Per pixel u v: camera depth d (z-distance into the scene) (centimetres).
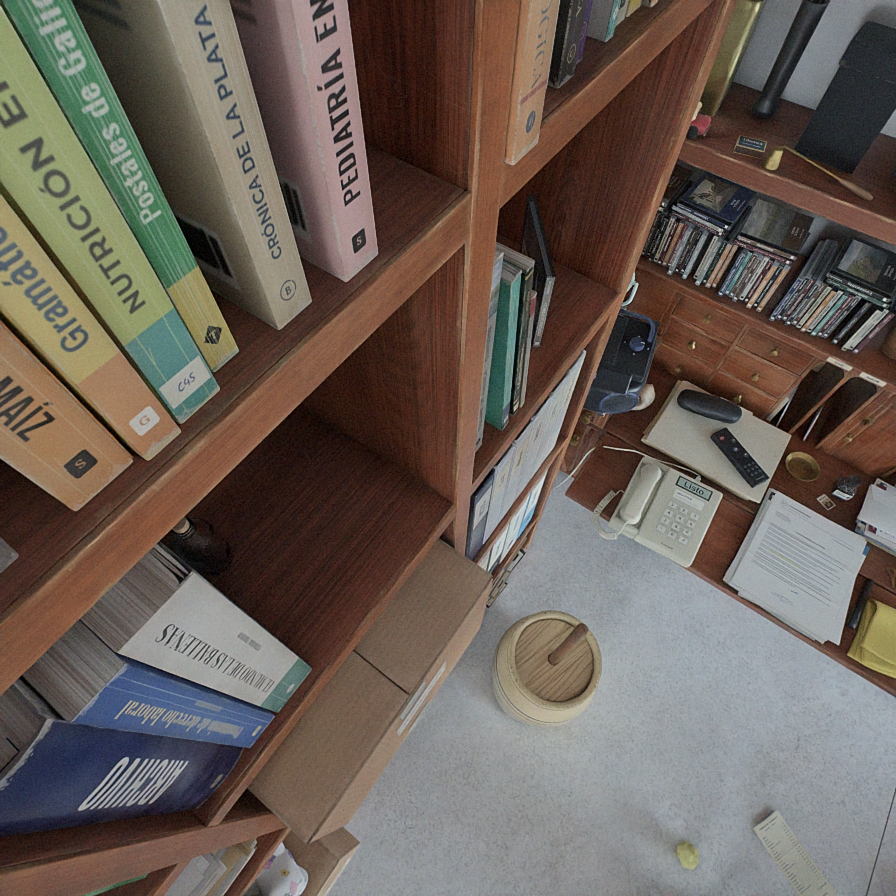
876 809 141.0
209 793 49.7
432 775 143.5
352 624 58.0
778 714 151.3
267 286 23.1
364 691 65.5
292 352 24.5
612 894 132.1
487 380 57.0
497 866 134.5
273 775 61.3
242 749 52.1
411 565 61.8
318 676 55.6
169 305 19.2
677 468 144.4
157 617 28.6
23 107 13.0
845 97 101.5
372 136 31.3
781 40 115.0
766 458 141.7
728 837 137.8
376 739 63.1
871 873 134.6
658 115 60.9
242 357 24.4
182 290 20.4
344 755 62.3
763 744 147.8
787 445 148.1
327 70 19.3
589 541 174.7
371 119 30.4
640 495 132.7
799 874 134.3
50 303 15.6
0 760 25.8
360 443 68.5
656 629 161.9
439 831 137.7
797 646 160.0
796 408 153.9
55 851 30.9
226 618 35.0
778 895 132.4
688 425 146.2
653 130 62.3
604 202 72.2
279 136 21.8
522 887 132.6
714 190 127.5
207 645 34.7
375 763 71.3
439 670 75.6
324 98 19.9
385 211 29.1
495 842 136.8
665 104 59.7
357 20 26.5
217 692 41.4
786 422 151.6
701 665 157.2
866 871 134.8
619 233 74.2
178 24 15.1
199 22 15.5
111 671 28.2
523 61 26.6
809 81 117.0
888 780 144.1
